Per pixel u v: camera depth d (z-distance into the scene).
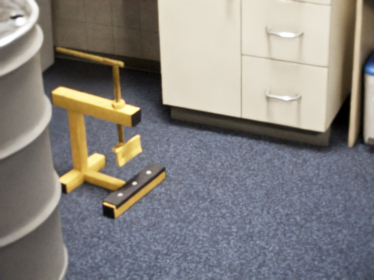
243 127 3.473
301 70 3.163
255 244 2.794
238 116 3.375
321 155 3.295
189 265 2.704
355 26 3.437
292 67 3.173
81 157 3.127
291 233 2.842
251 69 3.251
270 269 2.673
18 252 2.413
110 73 4.038
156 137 3.463
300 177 3.156
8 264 2.402
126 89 3.875
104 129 3.538
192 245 2.800
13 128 2.259
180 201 3.037
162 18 3.310
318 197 3.032
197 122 3.558
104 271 2.688
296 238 2.816
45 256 2.525
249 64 3.244
